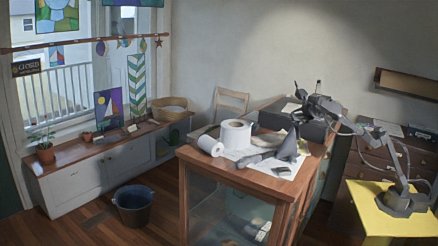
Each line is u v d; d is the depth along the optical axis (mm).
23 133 1915
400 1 1585
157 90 3103
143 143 2523
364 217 1017
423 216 979
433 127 1653
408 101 1739
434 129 1651
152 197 2002
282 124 1495
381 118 1901
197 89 2950
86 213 2020
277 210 1030
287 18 2159
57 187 1823
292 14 2123
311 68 2157
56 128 2177
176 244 1811
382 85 1708
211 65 2756
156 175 2666
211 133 1480
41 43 1736
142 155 2547
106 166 2191
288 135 1208
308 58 2149
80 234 1787
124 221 1918
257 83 2500
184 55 2934
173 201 2289
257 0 2270
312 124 1387
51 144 1862
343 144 2147
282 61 2295
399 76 1636
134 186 2093
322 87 2142
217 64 2709
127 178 2432
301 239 1879
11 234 1632
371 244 1130
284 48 2251
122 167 2361
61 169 1822
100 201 2191
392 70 1749
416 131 1565
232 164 1172
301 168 1154
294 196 958
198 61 2841
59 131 2163
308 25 2070
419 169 1440
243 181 1080
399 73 1721
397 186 1059
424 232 881
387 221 978
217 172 1151
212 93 2843
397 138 1552
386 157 1568
